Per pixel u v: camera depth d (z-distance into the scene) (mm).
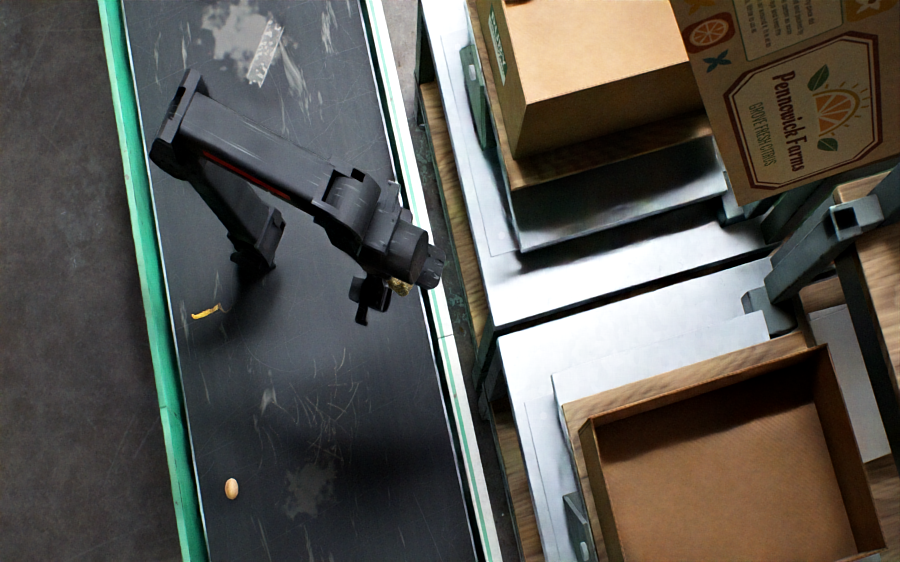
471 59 1927
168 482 2402
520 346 1969
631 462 1751
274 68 1784
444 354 1649
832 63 1015
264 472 1626
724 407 1781
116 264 2513
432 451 1648
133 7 1795
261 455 1632
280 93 1774
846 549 1737
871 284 1689
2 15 2646
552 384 1900
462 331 2521
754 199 1247
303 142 1756
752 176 1195
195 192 1725
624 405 1669
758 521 1740
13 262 2501
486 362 2235
